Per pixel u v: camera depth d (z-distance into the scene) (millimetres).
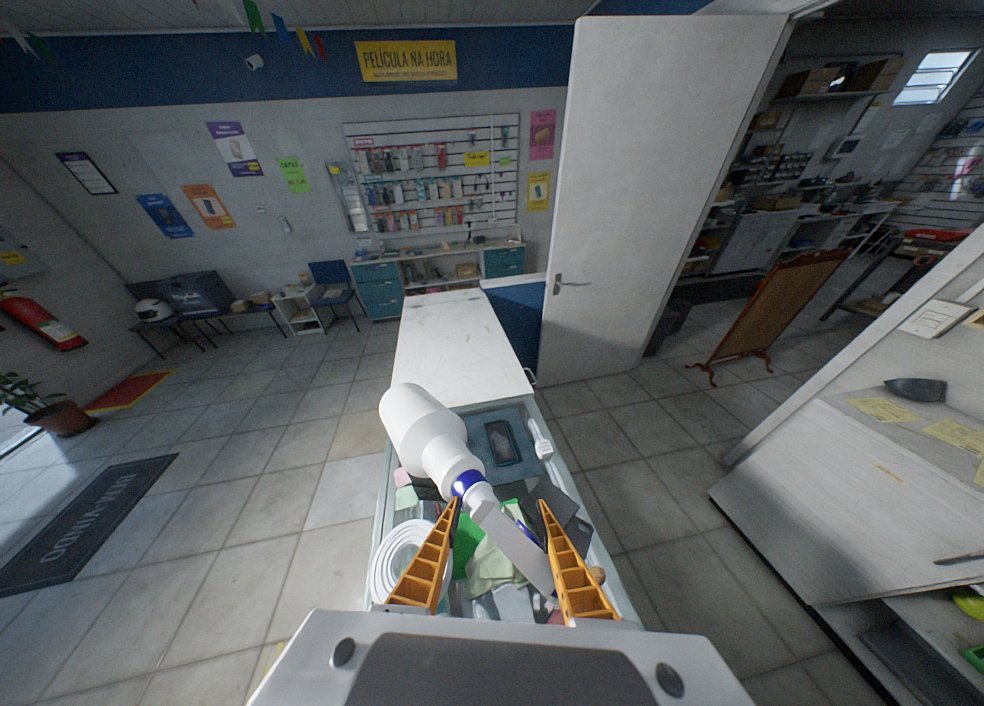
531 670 53
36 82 2002
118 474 1827
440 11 2005
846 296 2612
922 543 738
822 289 3404
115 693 1025
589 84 1062
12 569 1393
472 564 530
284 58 2143
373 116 2454
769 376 2191
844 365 1048
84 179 2366
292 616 1173
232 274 3084
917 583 758
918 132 3489
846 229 3726
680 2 1446
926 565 738
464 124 2594
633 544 1307
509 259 3168
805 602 1039
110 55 1985
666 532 1339
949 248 2033
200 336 3479
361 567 1303
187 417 2249
